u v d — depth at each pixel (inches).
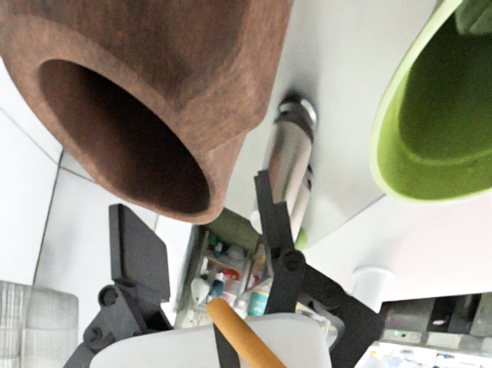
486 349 48.53
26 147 10.61
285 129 7.27
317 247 19.81
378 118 4.22
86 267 13.91
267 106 3.05
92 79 4.47
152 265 3.68
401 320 70.38
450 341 55.63
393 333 72.12
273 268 3.08
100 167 5.16
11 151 10.01
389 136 5.06
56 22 2.51
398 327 70.79
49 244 13.03
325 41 5.88
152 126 5.81
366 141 8.23
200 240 83.98
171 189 6.22
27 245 12.00
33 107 3.60
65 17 2.50
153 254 3.76
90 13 2.56
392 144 5.28
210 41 3.38
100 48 2.66
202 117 3.18
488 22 4.81
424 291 22.98
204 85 2.78
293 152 7.41
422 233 13.88
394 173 5.69
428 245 14.95
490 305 49.68
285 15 2.95
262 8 2.57
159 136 5.95
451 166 5.54
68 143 4.31
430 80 5.13
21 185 10.84
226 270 86.91
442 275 18.53
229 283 96.89
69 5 2.49
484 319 50.10
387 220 13.59
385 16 5.18
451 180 5.57
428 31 2.99
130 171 5.75
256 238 74.56
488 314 49.63
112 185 5.62
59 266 13.37
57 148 12.32
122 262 3.05
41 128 11.13
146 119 5.69
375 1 5.01
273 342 2.42
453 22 4.88
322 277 2.98
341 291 2.90
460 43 5.07
